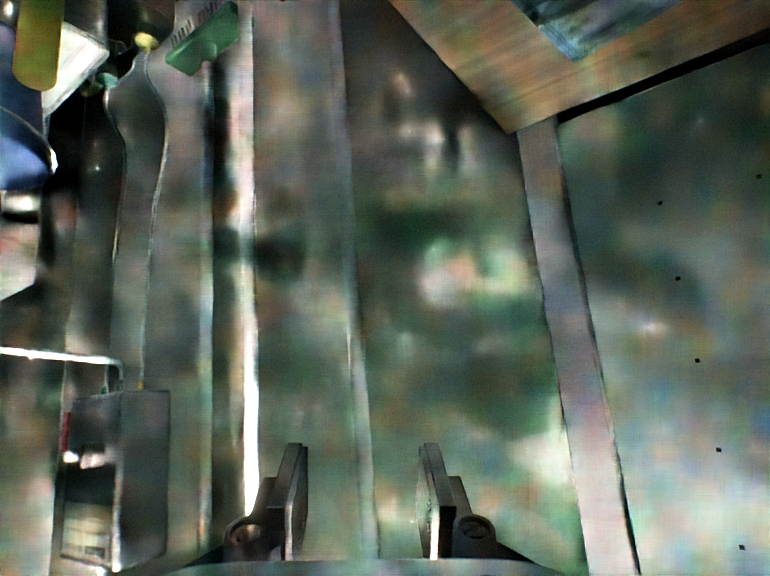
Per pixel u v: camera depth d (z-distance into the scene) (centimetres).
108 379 116.4
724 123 42.1
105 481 89.0
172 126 116.0
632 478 42.3
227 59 105.4
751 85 41.3
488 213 61.8
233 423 86.0
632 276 44.7
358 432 61.5
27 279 104.9
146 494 90.1
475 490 57.4
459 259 63.4
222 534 83.3
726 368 39.4
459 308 62.3
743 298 39.4
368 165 75.6
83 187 143.5
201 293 87.3
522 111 48.3
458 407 60.3
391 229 70.9
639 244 44.7
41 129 91.8
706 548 38.5
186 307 100.6
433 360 63.4
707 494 39.0
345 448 70.0
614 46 40.1
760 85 40.9
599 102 55.4
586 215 48.0
